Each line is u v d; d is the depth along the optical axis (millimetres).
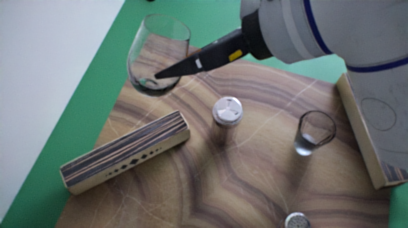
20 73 680
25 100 718
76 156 824
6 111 671
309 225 687
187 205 778
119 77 926
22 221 755
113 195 784
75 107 883
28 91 720
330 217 774
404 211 785
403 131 371
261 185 803
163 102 895
